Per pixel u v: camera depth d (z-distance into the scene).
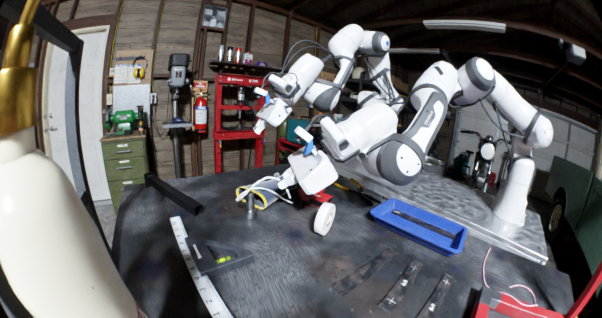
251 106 2.115
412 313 0.214
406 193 0.680
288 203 0.565
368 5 2.624
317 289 0.279
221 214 0.470
